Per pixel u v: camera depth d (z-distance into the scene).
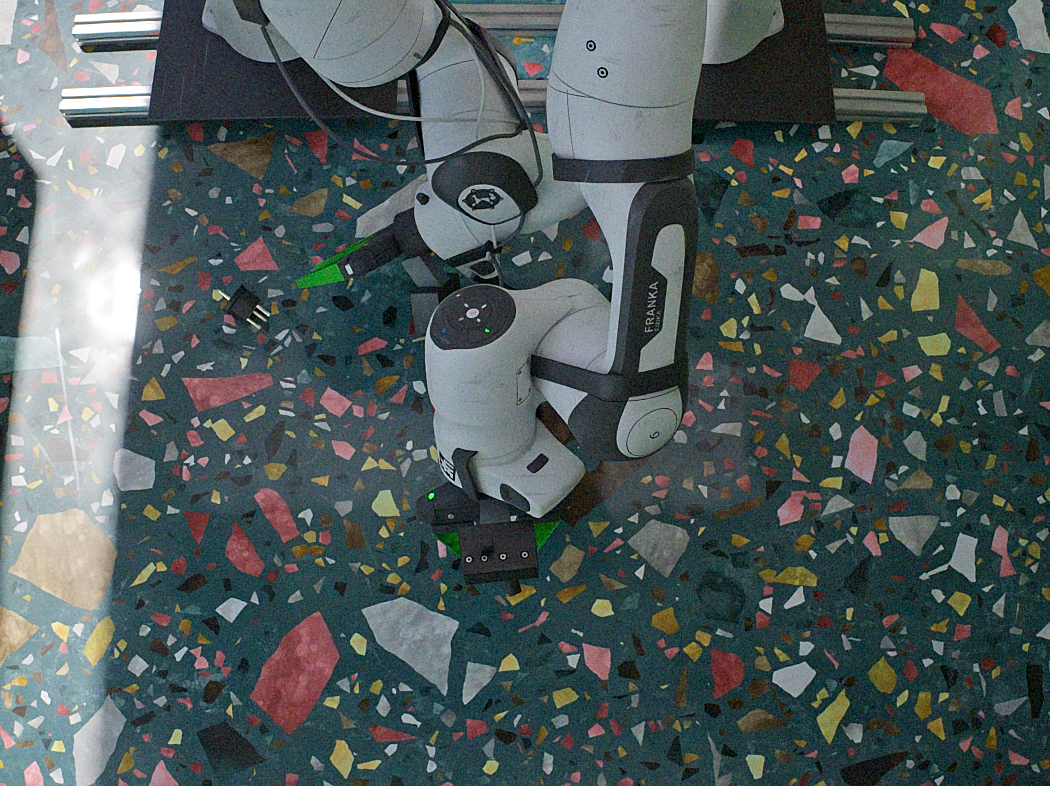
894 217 1.481
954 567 1.366
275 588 1.350
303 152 1.493
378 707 1.317
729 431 1.406
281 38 0.994
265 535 1.366
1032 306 1.453
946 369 1.429
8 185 1.479
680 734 1.313
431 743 1.308
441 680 1.326
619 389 1.003
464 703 1.320
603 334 1.052
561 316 1.069
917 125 1.517
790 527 1.377
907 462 1.398
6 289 1.441
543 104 1.489
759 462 1.396
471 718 1.316
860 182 1.493
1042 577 1.363
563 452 1.122
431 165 1.174
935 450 1.403
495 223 1.226
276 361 1.421
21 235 1.461
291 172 1.486
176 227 1.465
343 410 1.406
